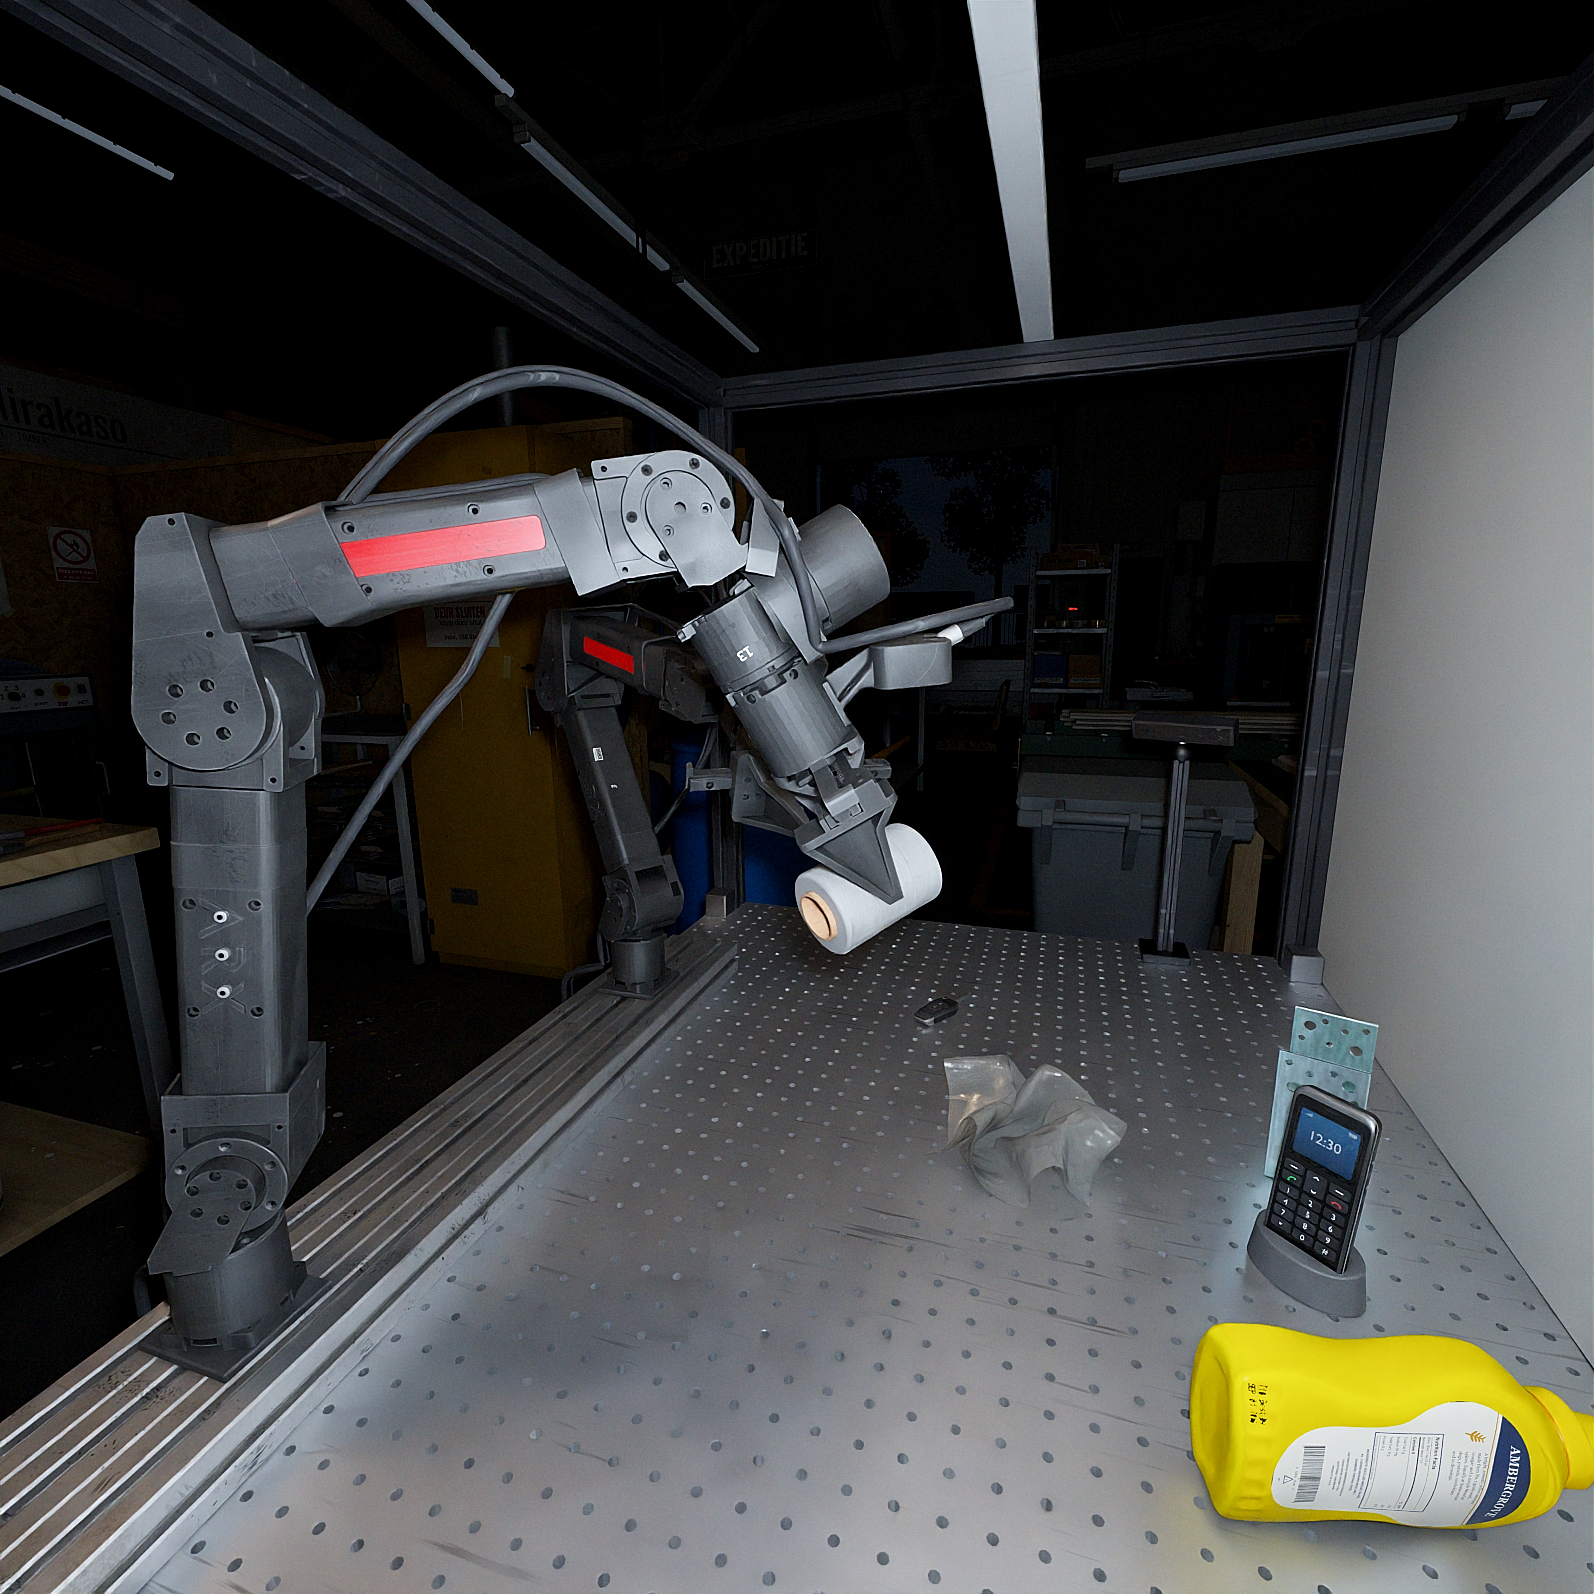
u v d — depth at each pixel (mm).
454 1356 505
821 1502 419
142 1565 383
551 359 12262
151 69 454
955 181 10101
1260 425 9702
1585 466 548
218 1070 432
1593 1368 490
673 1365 498
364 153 569
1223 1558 392
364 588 405
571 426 3043
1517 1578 383
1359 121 3729
